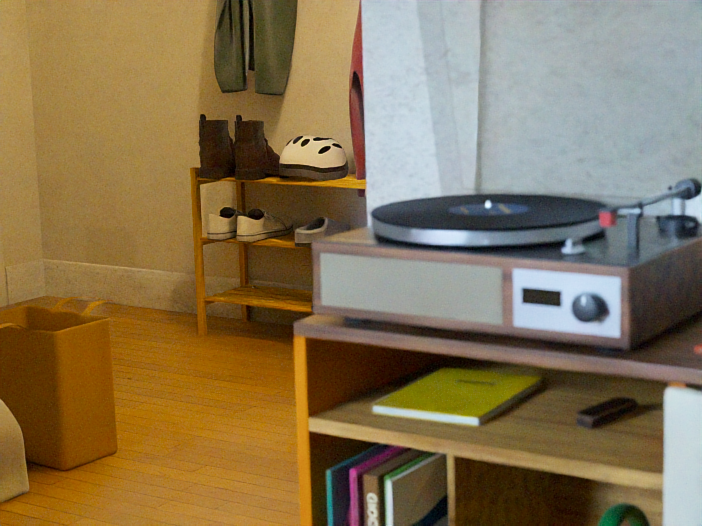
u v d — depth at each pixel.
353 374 1.899
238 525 3.015
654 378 1.547
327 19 4.606
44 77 5.338
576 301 1.562
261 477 3.318
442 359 2.090
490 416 1.784
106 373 3.477
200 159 4.593
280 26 4.668
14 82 5.313
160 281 5.174
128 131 5.153
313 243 1.771
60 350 3.354
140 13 5.032
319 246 1.767
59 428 3.382
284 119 4.764
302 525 1.850
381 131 2.172
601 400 1.854
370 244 1.731
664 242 1.685
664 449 1.647
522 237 1.669
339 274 1.755
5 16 5.253
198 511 3.106
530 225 1.673
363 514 1.813
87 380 3.430
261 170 4.550
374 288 1.729
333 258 1.756
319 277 1.774
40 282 5.486
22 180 5.382
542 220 1.708
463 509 1.858
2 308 5.301
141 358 4.480
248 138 4.499
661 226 1.779
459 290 1.664
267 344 4.616
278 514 3.073
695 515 1.525
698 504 1.521
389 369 1.975
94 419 3.460
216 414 3.841
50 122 5.359
